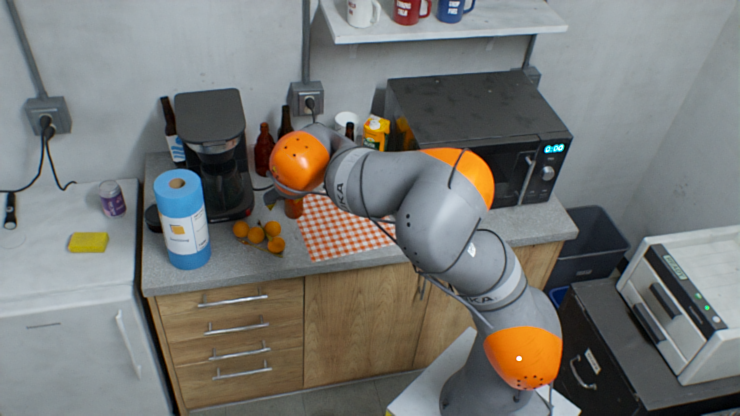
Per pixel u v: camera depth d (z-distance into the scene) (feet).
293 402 7.915
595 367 6.396
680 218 8.567
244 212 6.032
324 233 6.047
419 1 5.551
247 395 7.350
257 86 6.509
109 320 5.758
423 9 5.966
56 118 5.973
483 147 5.774
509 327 3.855
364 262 5.883
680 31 7.394
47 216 6.238
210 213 5.945
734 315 5.643
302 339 6.791
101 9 5.558
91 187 6.595
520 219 6.427
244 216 6.067
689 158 8.278
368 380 8.232
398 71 6.809
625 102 8.020
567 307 6.819
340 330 6.849
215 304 5.770
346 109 7.005
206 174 5.712
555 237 6.356
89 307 5.566
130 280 5.750
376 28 5.606
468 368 4.713
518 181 6.240
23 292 5.542
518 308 3.820
